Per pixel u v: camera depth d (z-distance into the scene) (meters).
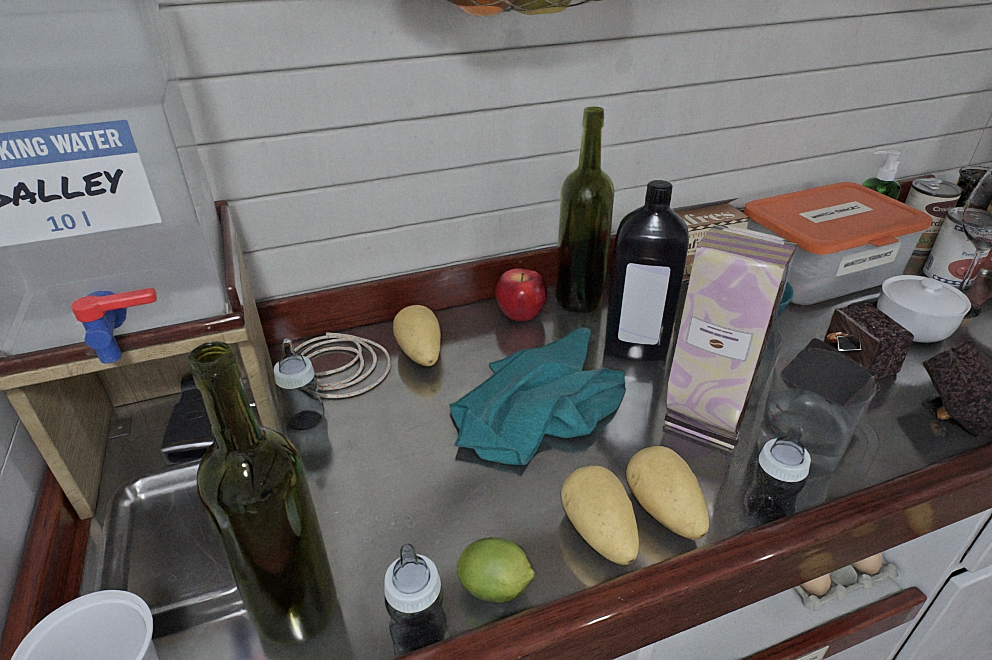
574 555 0.637
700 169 1.046
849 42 1.012
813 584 0.917
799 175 1.131
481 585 0.567
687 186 1.056
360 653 0.559
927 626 0.946
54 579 0.597
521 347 0.919
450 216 0.932
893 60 1.067
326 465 0.738
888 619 0.899
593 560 0.632
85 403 0.729
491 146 0.895
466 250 0.973
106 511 0.663
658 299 0.822
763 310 0.617
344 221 0.879
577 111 0.912
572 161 0.954
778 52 0.976
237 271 0.647
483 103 0.856
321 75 0.767
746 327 0.633
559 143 0.929
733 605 0.618
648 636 0.589
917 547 0.916
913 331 0.893
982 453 0.689
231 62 0.726
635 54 0.895
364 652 0.559
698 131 1.004
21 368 0.542
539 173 0.945
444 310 0.999
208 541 0.653
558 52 0.854
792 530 0.610
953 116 1.187
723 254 0.611
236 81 0.738
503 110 0.873
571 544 0.647
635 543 0.602
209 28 0.701
